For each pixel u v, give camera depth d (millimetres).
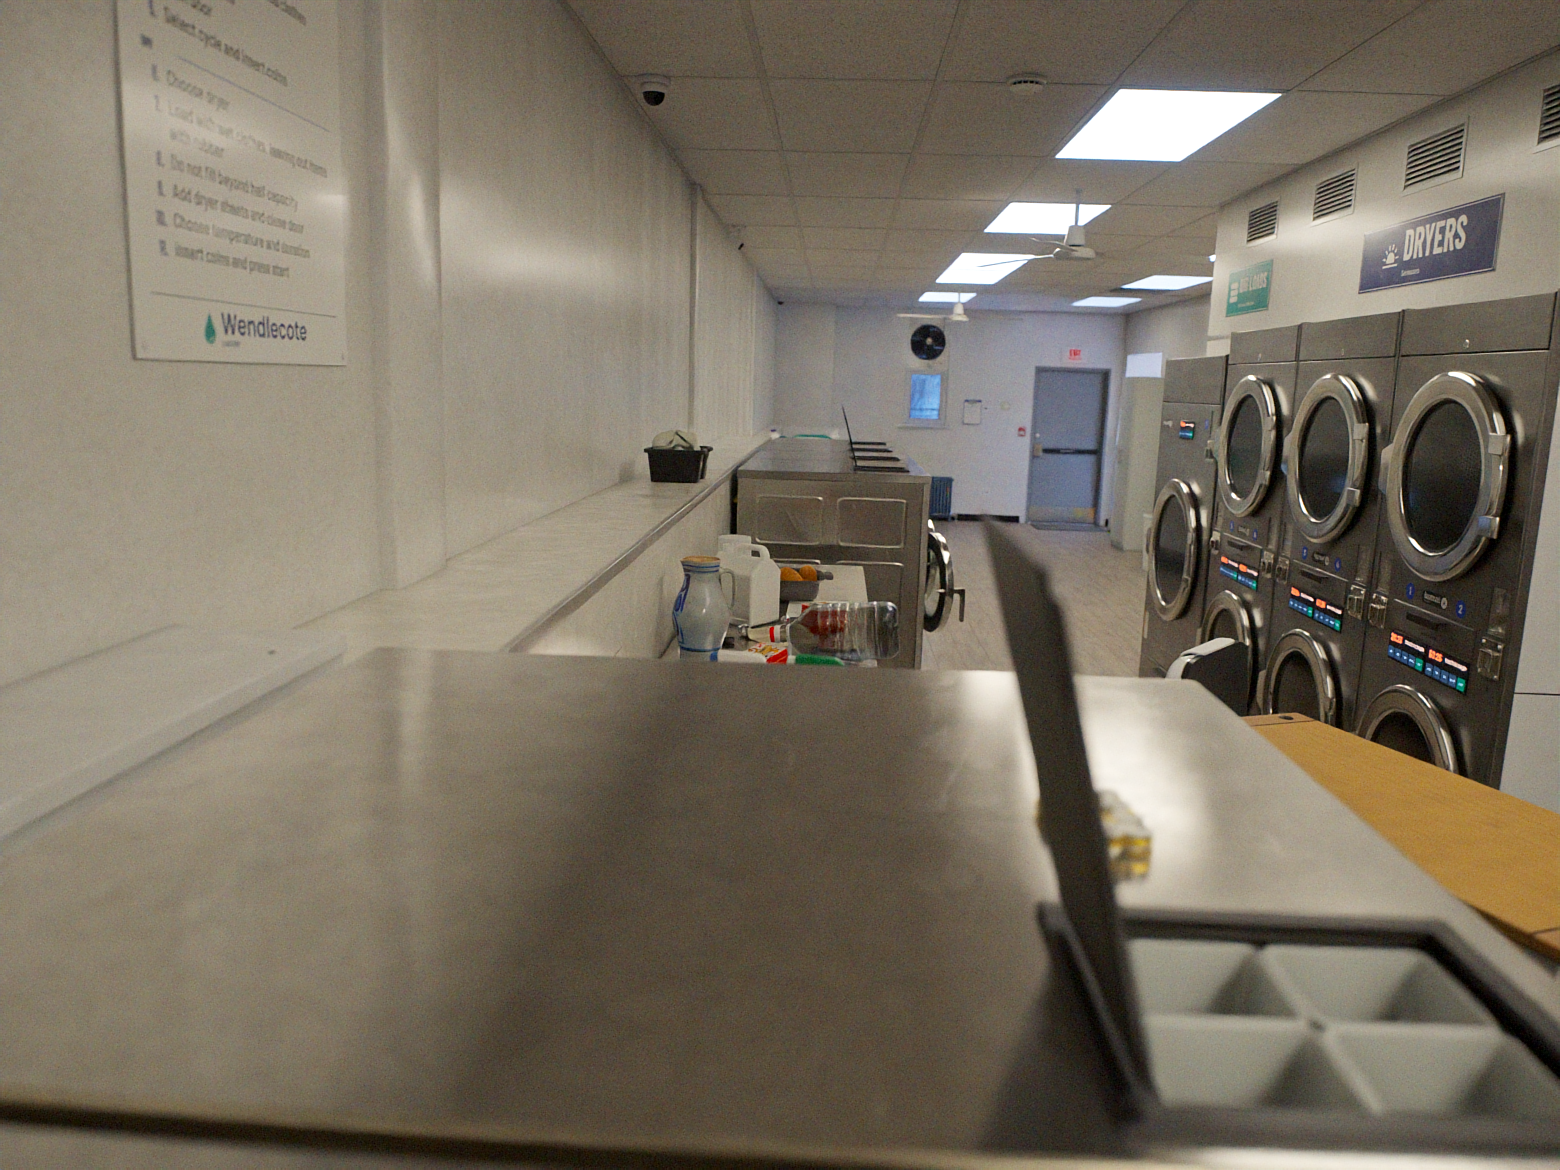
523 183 2829
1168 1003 695
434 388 2165
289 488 1671
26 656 1125
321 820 826
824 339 14335
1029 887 751
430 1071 531
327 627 1706
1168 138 4505
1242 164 4972
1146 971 693
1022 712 668
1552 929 1347
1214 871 783
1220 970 691
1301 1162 484
